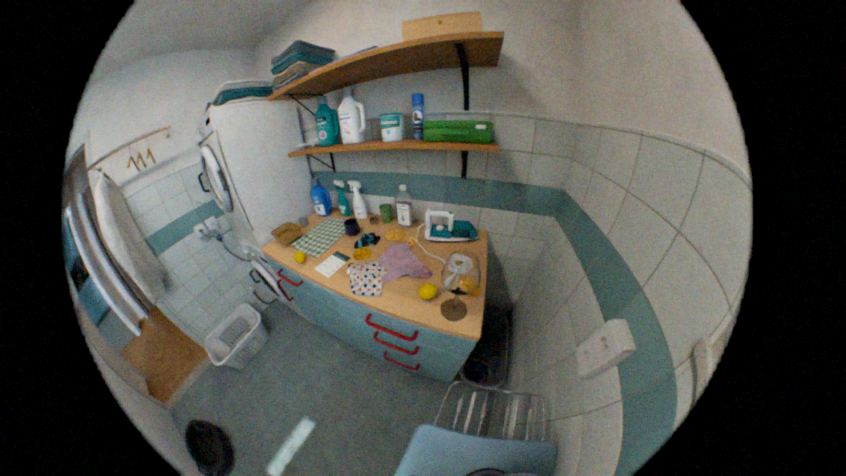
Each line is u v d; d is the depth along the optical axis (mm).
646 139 187
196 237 832
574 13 283
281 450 396
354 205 1081
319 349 1124
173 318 569
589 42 296
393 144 643
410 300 583
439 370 718
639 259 208
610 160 336
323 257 804
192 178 770
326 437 559
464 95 602
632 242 239
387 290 627
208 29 383
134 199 372
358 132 799
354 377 953
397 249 807
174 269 653
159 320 832
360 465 425
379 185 1052
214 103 674
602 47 244
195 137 731
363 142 824
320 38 713
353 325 784
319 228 1034
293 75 633
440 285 632
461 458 181
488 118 665
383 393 860
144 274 313
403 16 551
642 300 169
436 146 587
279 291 1084
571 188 584
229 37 579
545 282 705
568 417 200
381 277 676
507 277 1008
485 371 888
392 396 843
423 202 992
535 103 560
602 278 328
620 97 248
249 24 566
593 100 382
